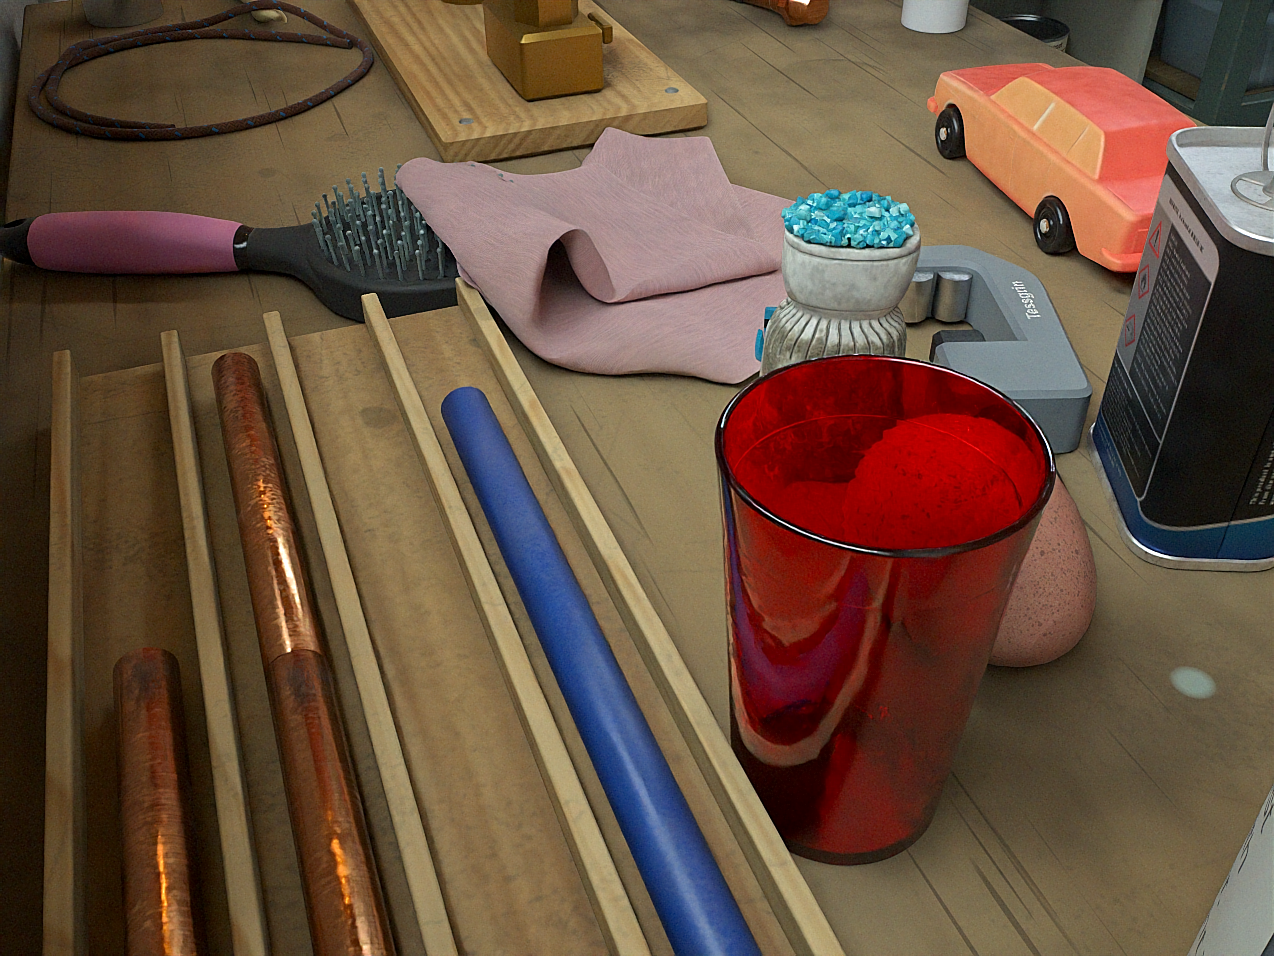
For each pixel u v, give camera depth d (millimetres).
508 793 283
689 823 259
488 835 274
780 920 253
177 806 265
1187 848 282
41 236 498
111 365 455
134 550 353
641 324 456
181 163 603
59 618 314
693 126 624
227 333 473
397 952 251
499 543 339
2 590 358
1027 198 526
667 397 433
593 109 605
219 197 571
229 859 256
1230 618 342
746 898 260
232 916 245
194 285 504
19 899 276
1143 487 355
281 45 743
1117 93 510
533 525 336
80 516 362
